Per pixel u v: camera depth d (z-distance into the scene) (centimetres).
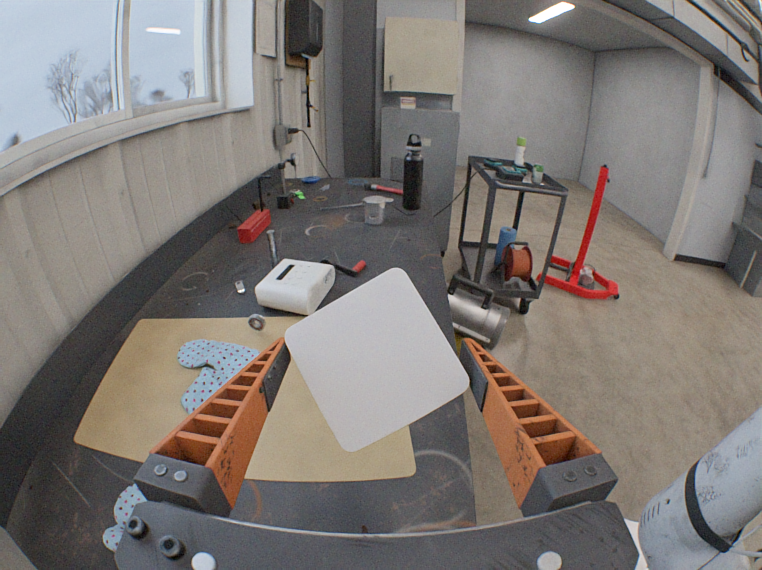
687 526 14.9
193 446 8.3
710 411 115.1
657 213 342.6
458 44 189.3
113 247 57.6
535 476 7.6
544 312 205.9
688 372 145.4
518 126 535.7
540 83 481.4
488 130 547.4
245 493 33.2
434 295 72.3
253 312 65.6
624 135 398.6
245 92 113.3
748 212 221.2
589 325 193.0
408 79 208.3
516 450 9.1
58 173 37.0
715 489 13.8
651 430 117.2
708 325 184.1
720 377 134.7
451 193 233.4
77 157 41.2
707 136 198.2
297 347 15.2
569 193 487.1
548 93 489.9
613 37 300.7
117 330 55.7
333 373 14.8
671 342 171.9
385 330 15.1
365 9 171.9
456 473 37.3
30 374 31.3
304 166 200.9
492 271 218.4
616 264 271.1
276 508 32.1
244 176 124.6
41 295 35.0
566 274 250.7
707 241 267.8
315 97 209.9
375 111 242.4
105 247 54.8
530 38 433.3
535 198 437.7
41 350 35.2
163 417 40.9
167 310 64.7
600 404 137.5
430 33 186.2
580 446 8.3
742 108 159.9
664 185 319.8
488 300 154.0
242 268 81.2
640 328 187.6
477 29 438.7
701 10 99.0
